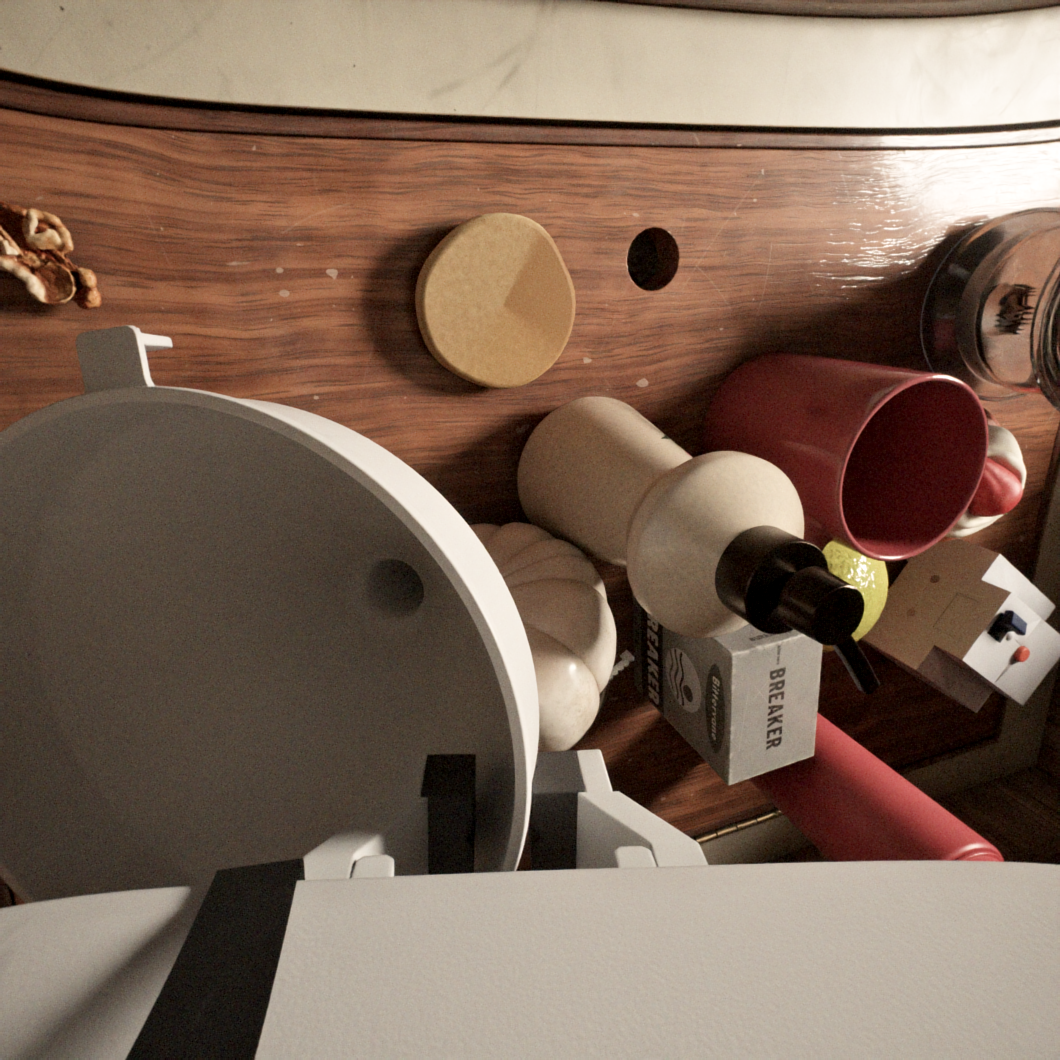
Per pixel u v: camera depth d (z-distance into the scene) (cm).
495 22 28.7
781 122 34.4
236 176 27.0
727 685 32.0
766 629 22.6
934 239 39.8
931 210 39.1
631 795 44.1
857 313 39.4
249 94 26.4
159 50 25.3
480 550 12.5
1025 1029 8.0
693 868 10.0
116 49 24.9
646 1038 7.5
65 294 25.4
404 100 28.3
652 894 9.4
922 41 35.9
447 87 28.7
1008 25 37.4
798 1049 7.5
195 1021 7.1
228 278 27.9
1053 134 40.4
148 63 25.2
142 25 25.0
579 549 31.0
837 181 36.5
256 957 7.9
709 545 23.3
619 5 30.2
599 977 8.2
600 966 8.3
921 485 34.8
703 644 33.4
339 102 27.5
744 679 32.0
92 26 24.6
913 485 35.1
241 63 26.1
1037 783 57.8
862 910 9.2
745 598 21.9
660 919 9.0
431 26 27.9
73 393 27.2
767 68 33.3
